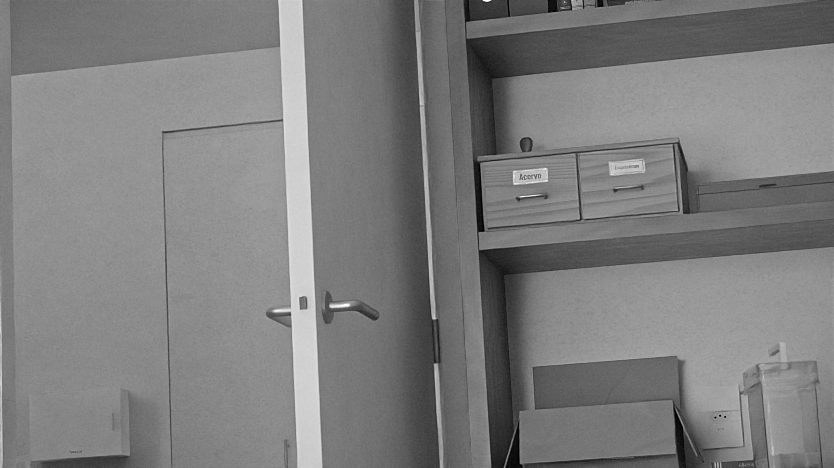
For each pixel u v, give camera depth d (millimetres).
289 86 3092
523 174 3695
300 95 3086
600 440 3584
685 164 3843
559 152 3688
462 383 3936
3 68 4391
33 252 7074
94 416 6824
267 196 6935
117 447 6788
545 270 3940
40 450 6842
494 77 4037
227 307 6891
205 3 6480
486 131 3902
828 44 3922
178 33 6799
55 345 6994
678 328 3881
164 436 6853
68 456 6817
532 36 3756
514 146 4014
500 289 3899
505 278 3969
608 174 3664
